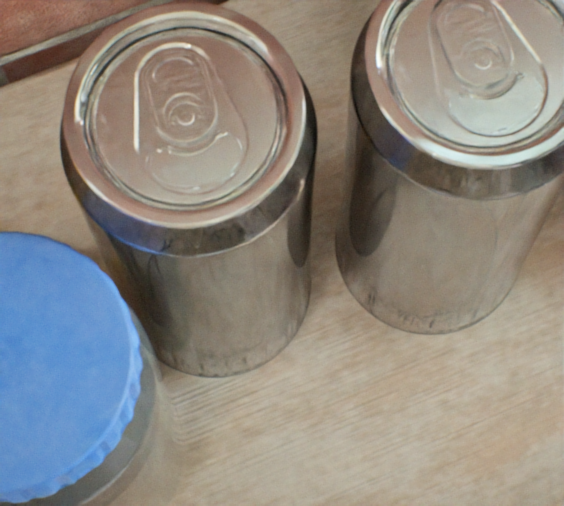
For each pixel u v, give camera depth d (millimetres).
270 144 379
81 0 553
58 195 551
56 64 592
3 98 562
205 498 519
